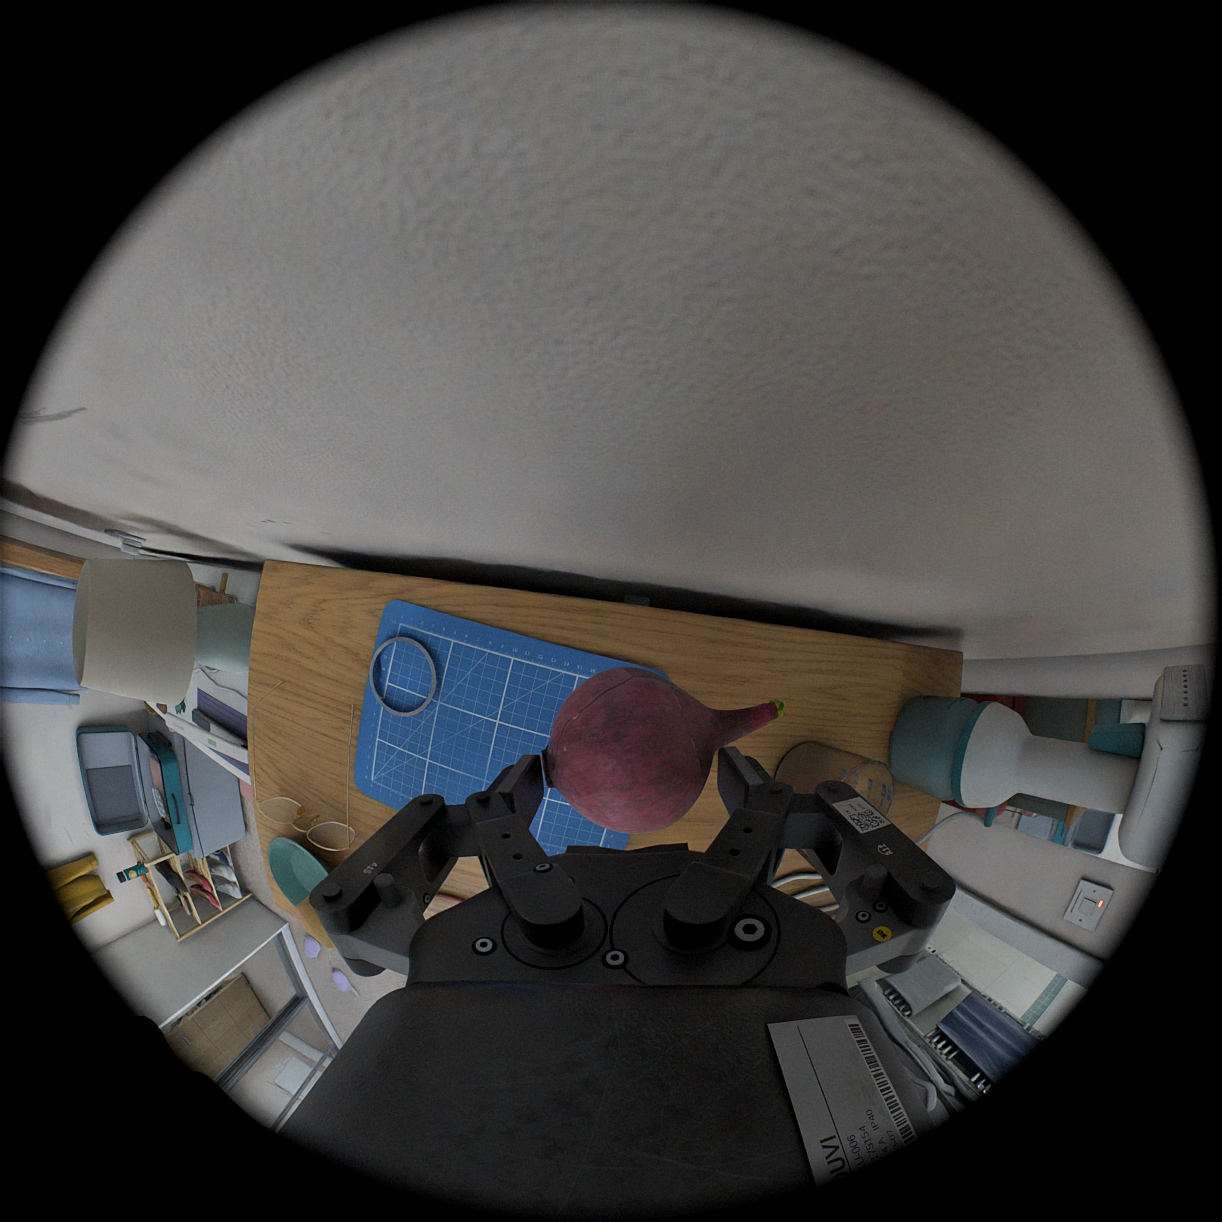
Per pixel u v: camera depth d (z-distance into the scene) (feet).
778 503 0.355
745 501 0.368
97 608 0.324
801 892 0.744
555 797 0.773
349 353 0.173
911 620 0.814
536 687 0.805
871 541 0.387
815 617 1.030
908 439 0.187
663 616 0.842
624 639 0.833
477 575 1.102
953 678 0.842
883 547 0.394
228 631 1.070
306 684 0.792
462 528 0.609
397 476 0.396
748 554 0.548
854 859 0.184
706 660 0.832
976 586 0.419
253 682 0.782
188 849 1.860
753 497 0.355
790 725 0.816
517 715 0.796
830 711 0.822
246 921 2.465
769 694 0.825
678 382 0.207
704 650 0.835
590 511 0.471
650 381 0.211
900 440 0.192
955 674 0.844
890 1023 1.161
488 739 0.786
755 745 0.808
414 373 0.207
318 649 0.806
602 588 1.057
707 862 0.187
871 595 0.646
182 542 1.000
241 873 3.167
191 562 1.436
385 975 3.120
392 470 0.378
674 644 0.835
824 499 0.319
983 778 0.447
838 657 0.841
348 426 0.272
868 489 0.274
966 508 0.233
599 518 0.493
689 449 0.289
